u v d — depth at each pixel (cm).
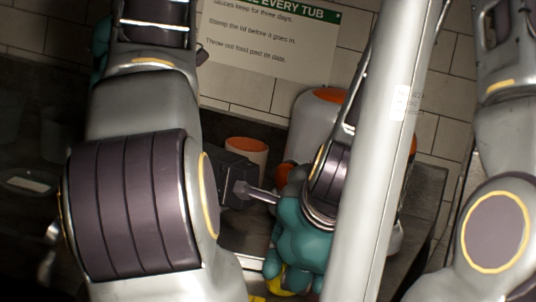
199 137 142.5
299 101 243.8
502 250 135.8
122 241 127.7
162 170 127.2
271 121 268.1
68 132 272.2
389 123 125.3
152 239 127.5
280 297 219.1
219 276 133.6
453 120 258.3
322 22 259.7
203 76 269.5
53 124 274.9
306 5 259.7
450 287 140.2
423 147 261.3
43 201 237.9
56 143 265.3
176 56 144.9
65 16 274.1
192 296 130.1
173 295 130.2
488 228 137.7
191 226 129.0
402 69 123.7
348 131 169.3
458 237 141.1
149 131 134.5
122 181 127.4
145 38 149.6
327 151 170.8
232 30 265.0
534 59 141.9
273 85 266.1
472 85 255.6
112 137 134.8
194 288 130.1
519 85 141.8
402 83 124.1
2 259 213.7
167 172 127.1
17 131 267.6
